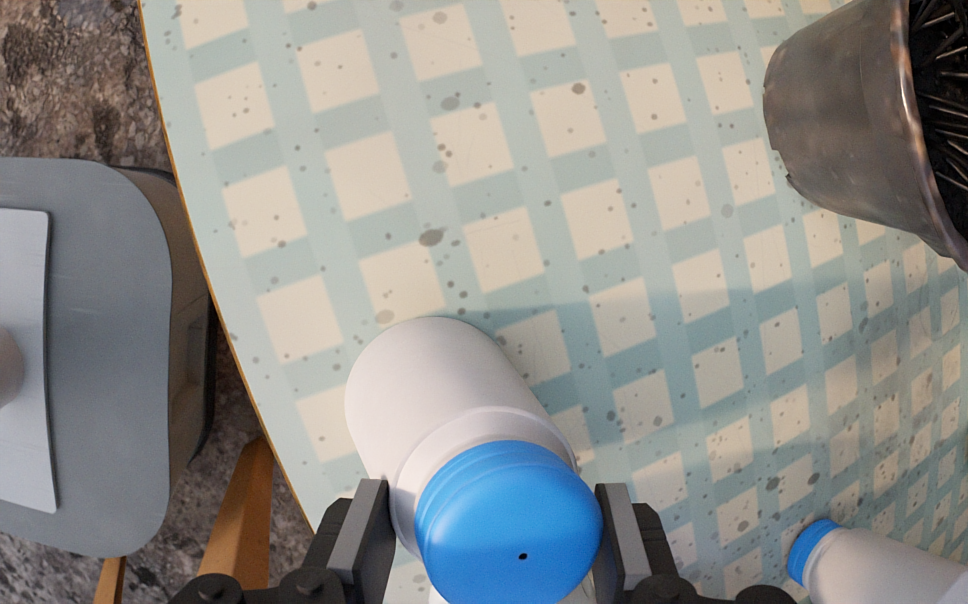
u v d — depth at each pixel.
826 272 0.261
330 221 0.205
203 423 0.829
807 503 0.281
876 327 0.276
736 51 0.234
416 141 0.209
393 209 0.210
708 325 0.247
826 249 0.259
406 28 0.202
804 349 0.264
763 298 0.253
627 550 0.115
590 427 0.240
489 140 0.215
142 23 0.180
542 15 0.213
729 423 0.258
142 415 0.585
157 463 0.595
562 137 0.221
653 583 0.103
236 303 0.201
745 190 0.243
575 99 0.220
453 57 0.207
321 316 0.209
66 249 0.540
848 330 0.270
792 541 0.282
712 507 0.263
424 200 0.212
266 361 0.206
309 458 0.215
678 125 0.232
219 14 0.184
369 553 0.118
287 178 0.200
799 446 0.272
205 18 0.183
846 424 0.280
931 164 0.160
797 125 0.216
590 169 0.225
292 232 0.203
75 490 0.571
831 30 0.187
